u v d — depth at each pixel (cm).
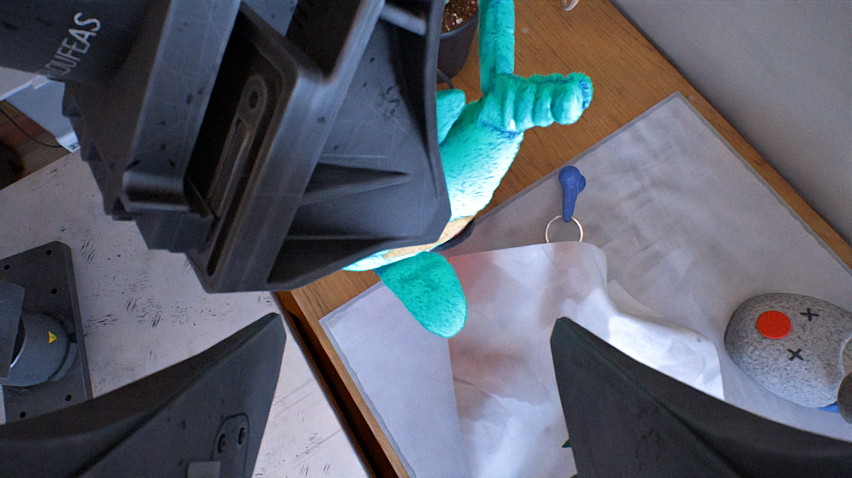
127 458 7.6
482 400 42.2
